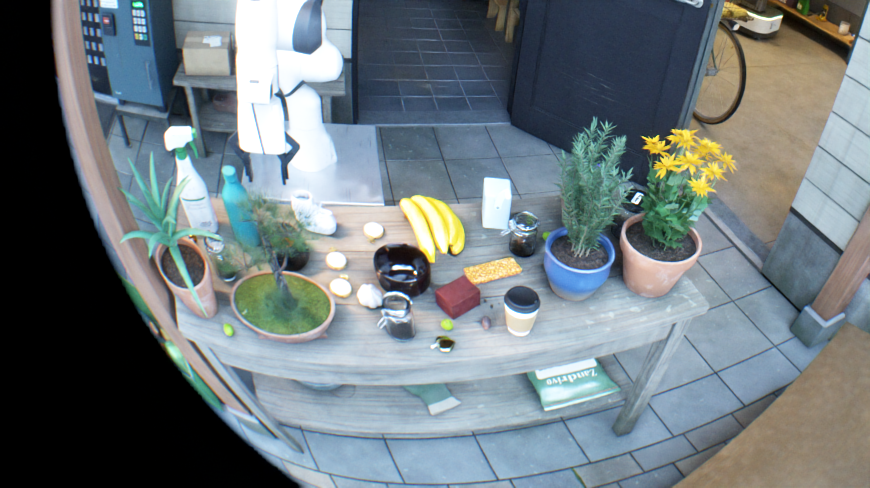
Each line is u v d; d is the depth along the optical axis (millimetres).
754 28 5297
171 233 511
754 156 3187
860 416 973
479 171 2461
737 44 3221
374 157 1492
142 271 408
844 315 1738
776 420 980
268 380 770
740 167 3036
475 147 2641
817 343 1727
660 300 1040
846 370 1159
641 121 2607
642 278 1014
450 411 991
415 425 896
